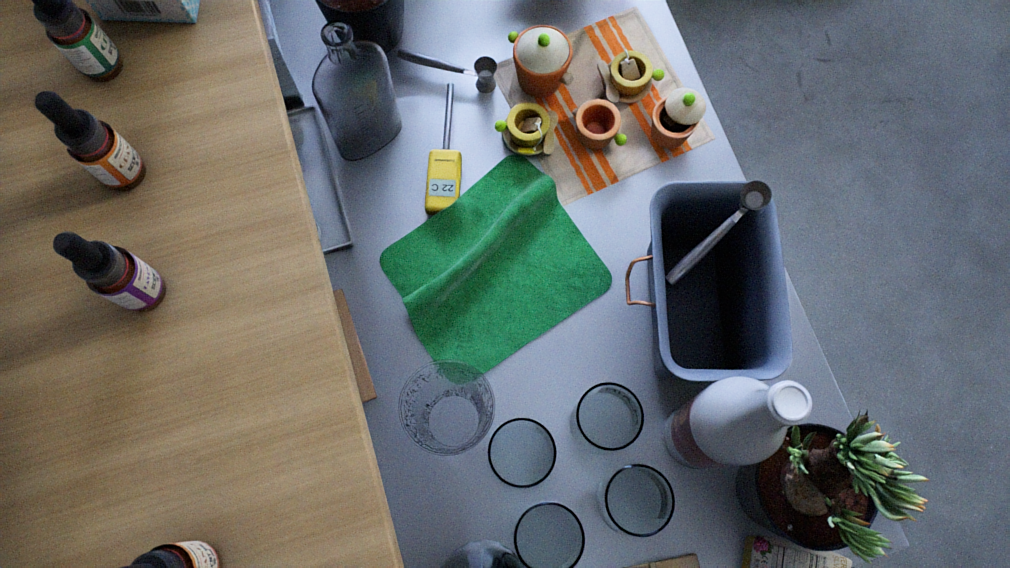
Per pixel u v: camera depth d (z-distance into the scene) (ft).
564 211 2.990
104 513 1.278
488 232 2.883
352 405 1.334
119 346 1.364
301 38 3.235
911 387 5.773
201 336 1.370
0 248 1.418
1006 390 5.770
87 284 1.263
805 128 6.426
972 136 6.410
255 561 1.257
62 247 1.126
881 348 5.862
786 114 6.465
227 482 1.294
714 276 2.912
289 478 1.297
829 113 6.469
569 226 2.975
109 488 1.290
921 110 6.481
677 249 2.945
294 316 1.382
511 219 2.899
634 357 2.830
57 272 1.404
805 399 1.861
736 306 2.711
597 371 2.813
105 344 1.365
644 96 3.116
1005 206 6.221
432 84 3.171
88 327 1.374
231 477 1.297
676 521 2.657
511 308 2.875
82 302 1.388
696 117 2.933
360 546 1.264
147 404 1.333
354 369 2.785
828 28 6.721
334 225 2.967
